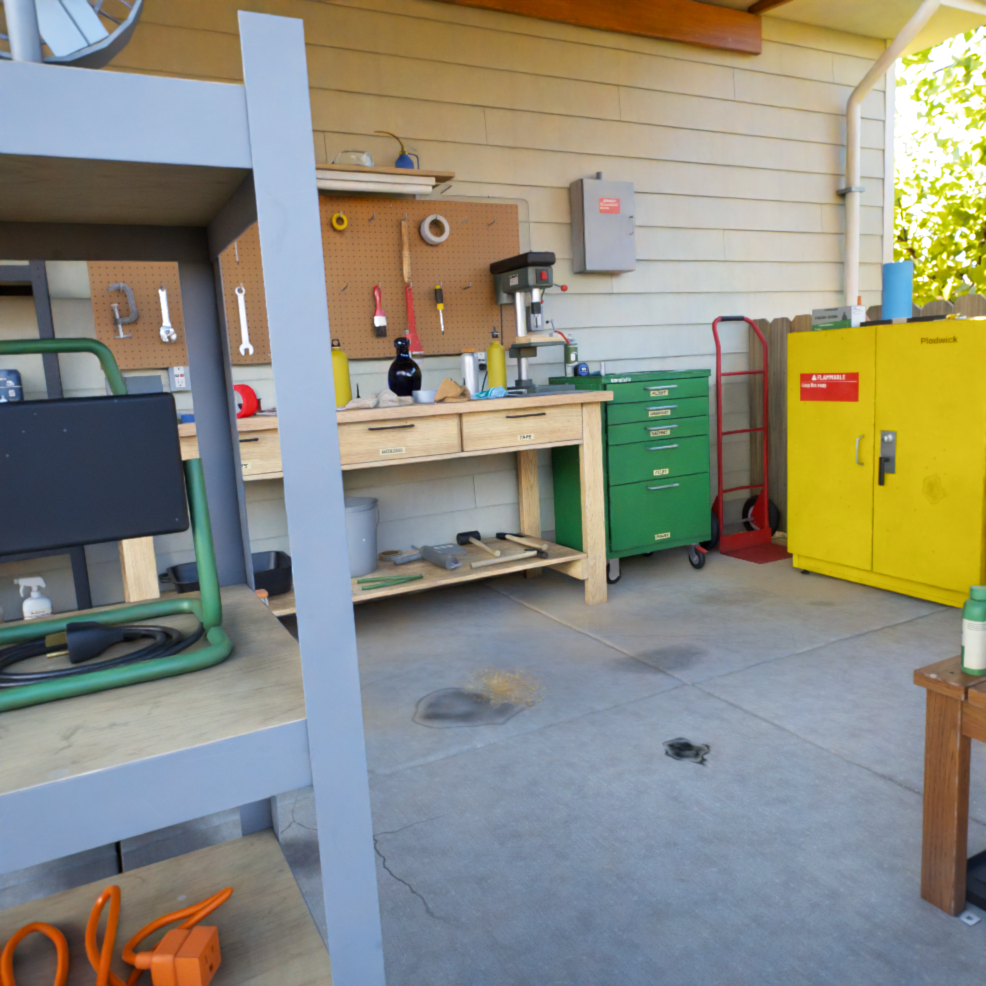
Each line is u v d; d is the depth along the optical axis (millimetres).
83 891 852
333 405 521
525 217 3758
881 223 4886
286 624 3380
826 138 4593
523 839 1757
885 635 2865
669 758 2075
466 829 1807
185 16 3008
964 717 1385
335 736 547
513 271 3439
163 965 696
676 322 4237
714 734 2192
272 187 488
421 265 3488
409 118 3453
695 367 4338
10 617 2958
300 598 525
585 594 3425
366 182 3165
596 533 3377
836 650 2749
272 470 2721
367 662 2884
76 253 794
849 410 3309
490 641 3032
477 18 3541
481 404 3002
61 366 2949
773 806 1830
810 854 1649
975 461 2867
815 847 1671
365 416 2799
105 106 445
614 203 3843
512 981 1354
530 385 3574
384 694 2589
